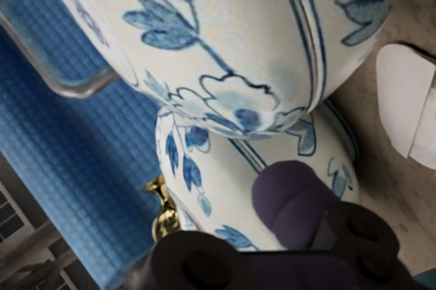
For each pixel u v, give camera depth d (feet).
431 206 1.050
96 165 4.401
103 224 4.194
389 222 1.274
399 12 0.762
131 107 4.429
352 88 1.012
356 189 1.058
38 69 2.167
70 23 4.638
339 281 0.218
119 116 4.443
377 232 0.292
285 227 0.304
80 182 4.293
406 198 1.118
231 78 0.521
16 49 4.725
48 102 4.565
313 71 0.542
